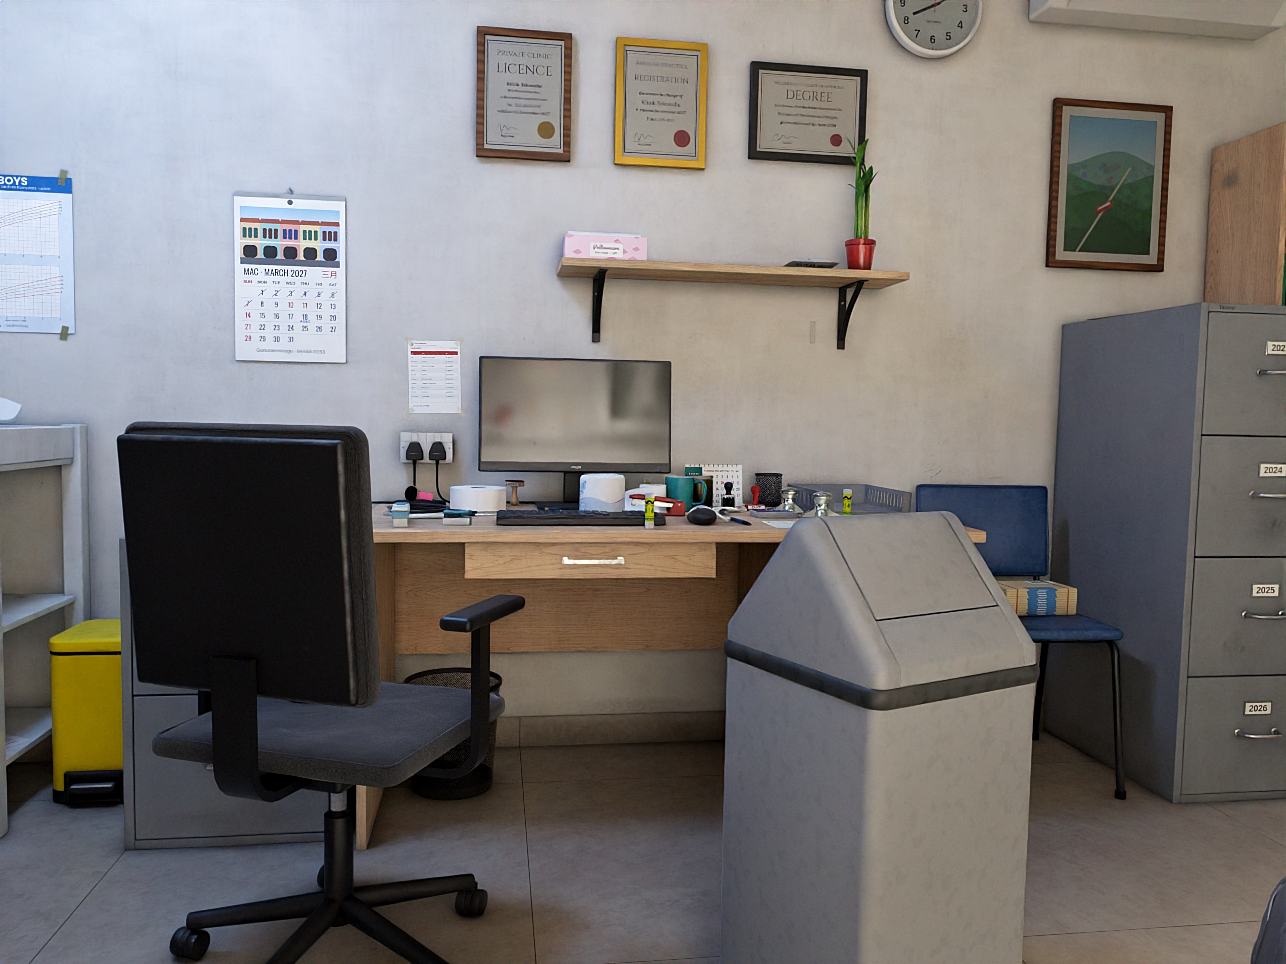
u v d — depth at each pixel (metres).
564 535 2.186
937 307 3.036
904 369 3.034
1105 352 2.877
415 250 2.791
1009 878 1.508
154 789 2.190
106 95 2.642
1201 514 2.530
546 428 2.695
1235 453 2.533
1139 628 2.716
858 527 1.509
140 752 2.179
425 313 2.807
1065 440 3.075
